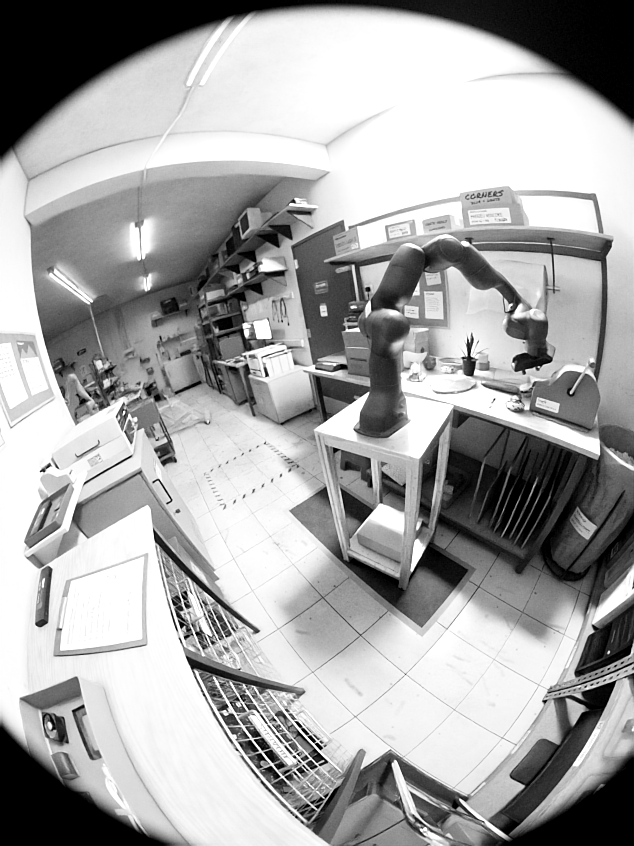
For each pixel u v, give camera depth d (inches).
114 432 34.41
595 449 21.55
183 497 82.01
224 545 61.67
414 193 41.17
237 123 24.93
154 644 9.79
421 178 36.93
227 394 174.57
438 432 31.24
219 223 95.63
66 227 28.92
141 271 117.37
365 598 45.17
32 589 10.21
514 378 44.53
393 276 24.91
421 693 26.06
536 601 33.63
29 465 19.05
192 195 57.24
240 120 23.97
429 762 13.78
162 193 46.38
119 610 11.32
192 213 72.71
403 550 37.17
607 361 28.71
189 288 197.55
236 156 34.02
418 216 44.97
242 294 136.35
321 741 17.74
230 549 60.34
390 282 25.27
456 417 40.91
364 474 76.33
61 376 148.68
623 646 9.08
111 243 60.81
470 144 22.32
